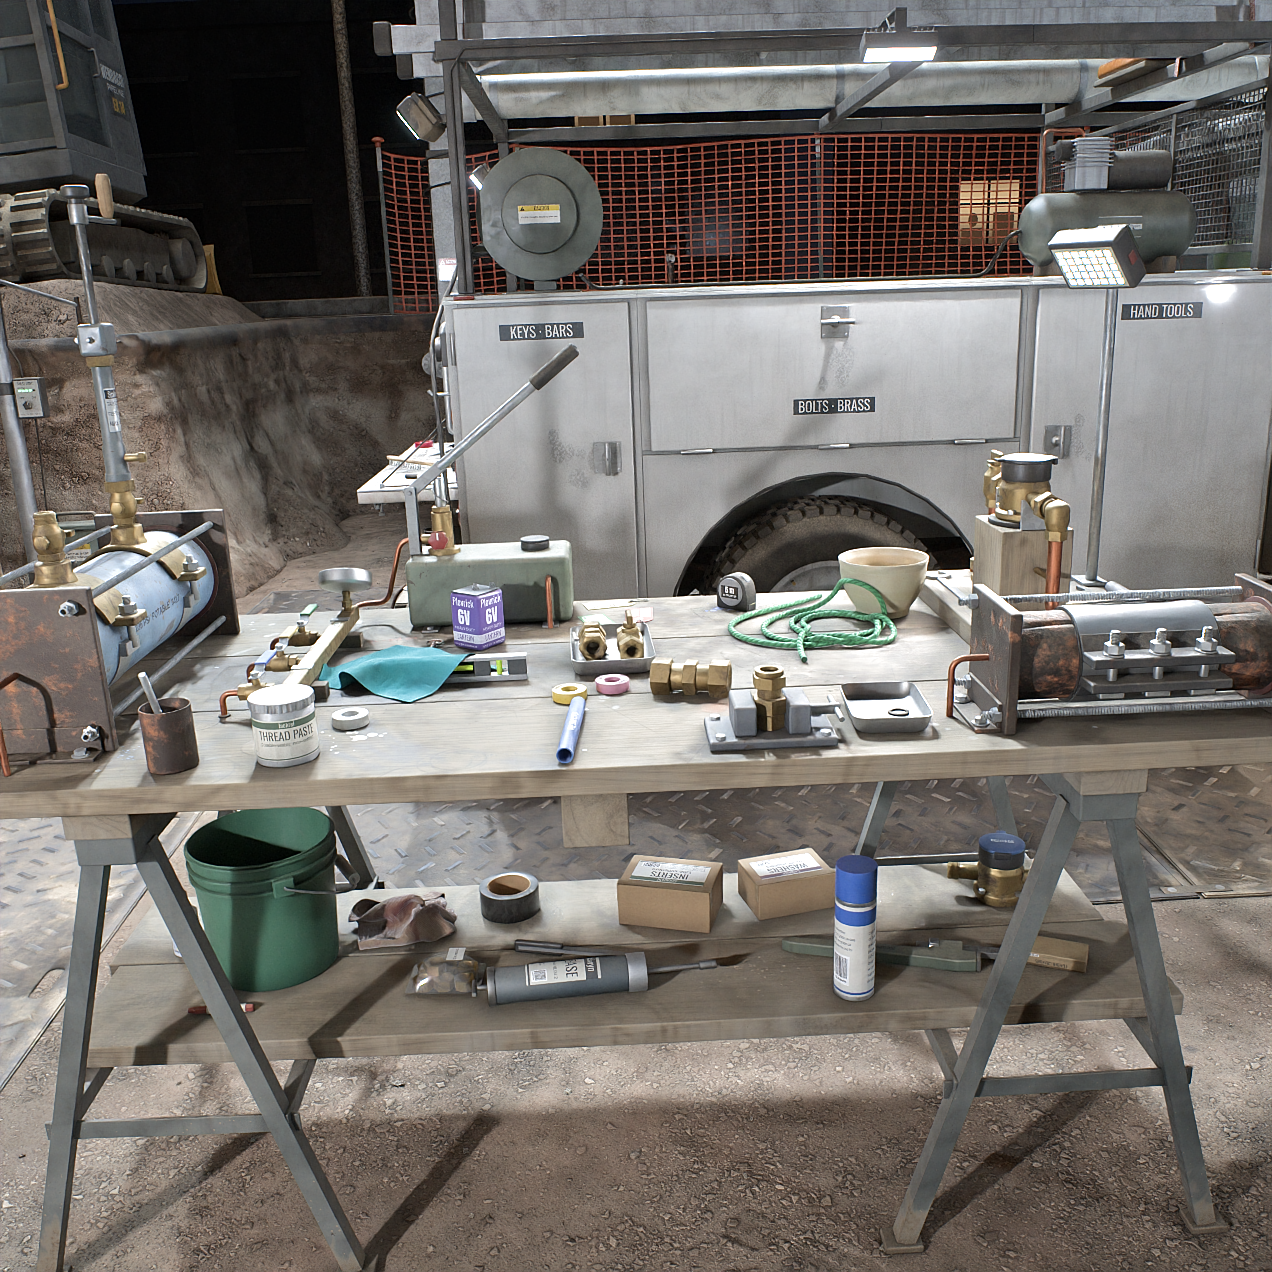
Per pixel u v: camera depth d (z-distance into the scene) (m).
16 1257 1.854
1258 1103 2.104
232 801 1.504
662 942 2.069
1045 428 3.455
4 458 5.816
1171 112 3.904
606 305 3.319
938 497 3.530
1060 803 1.618
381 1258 1.837
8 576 1.742
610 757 1.538
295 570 6.645
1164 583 3.606
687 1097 2.186
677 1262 1.811
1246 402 3.453
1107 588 2.215
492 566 2.130
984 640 1.629
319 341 8.725
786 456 3.480
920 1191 1.783
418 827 3.342
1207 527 3.559
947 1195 1.924
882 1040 2.331
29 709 1.596
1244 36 3.237
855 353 3.379
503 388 3.376
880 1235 1.847
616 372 3.373
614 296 3.305
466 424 3.403
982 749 1.519
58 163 6.262
